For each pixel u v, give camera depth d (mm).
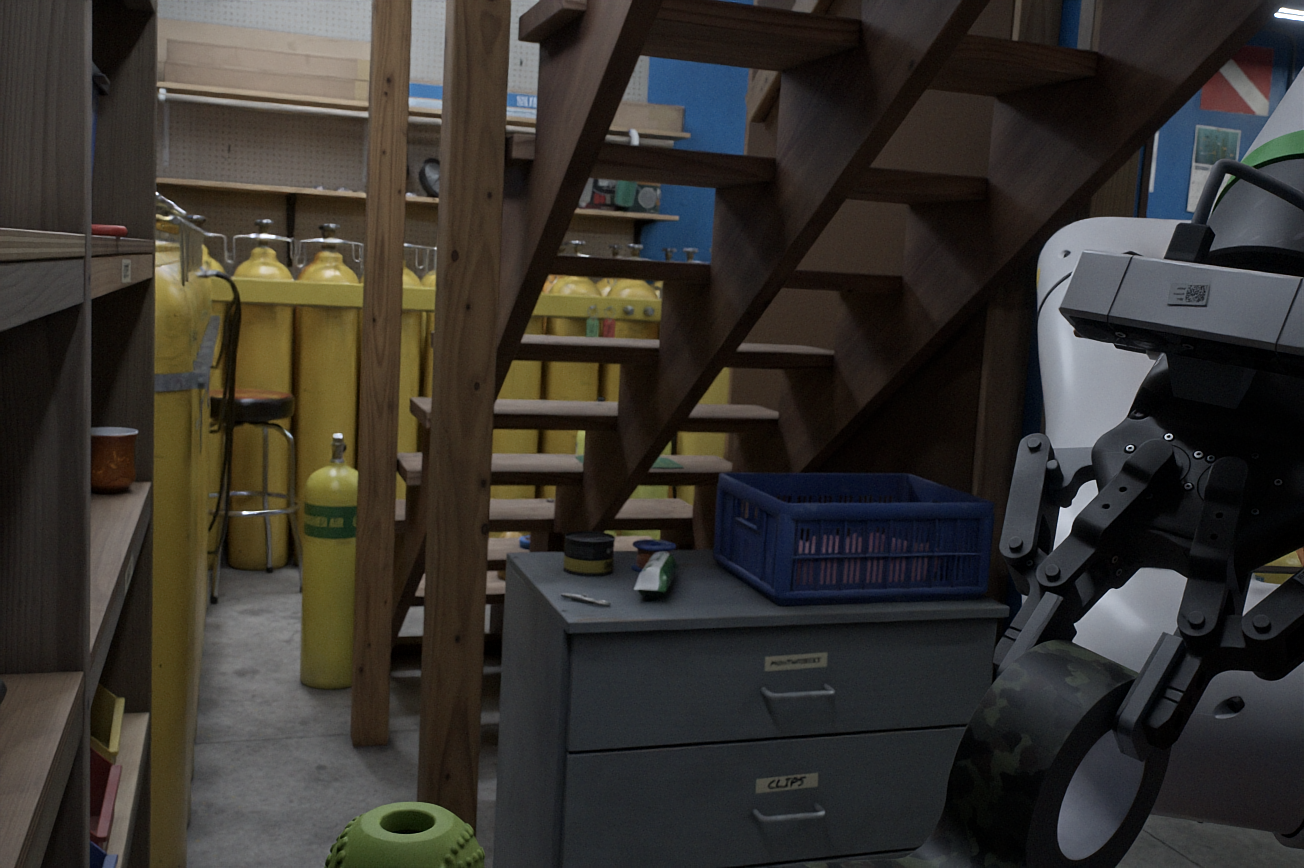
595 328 5178
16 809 805
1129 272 425
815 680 2032
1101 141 1919
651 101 5778
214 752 3158
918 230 2429
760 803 2031
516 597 2213
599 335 5328
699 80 5837
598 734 1924
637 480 2841
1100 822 430
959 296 2288
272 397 4537
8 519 1038
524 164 2014
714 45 1869
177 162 5176
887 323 2538
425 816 506
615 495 2912
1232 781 591
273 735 3291
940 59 1645
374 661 3228
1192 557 414
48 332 1029
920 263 2420
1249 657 398
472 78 1930
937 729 2122
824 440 2800
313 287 4836
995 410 2346
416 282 5051
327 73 5075
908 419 2591
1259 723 583
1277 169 474
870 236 2758
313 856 2645
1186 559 431
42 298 810
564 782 1930
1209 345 404
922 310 2410
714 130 5893
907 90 1695
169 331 2311
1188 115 6725
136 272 1583
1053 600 432
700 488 3534
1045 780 385
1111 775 435
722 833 2016
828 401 2784
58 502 1049
